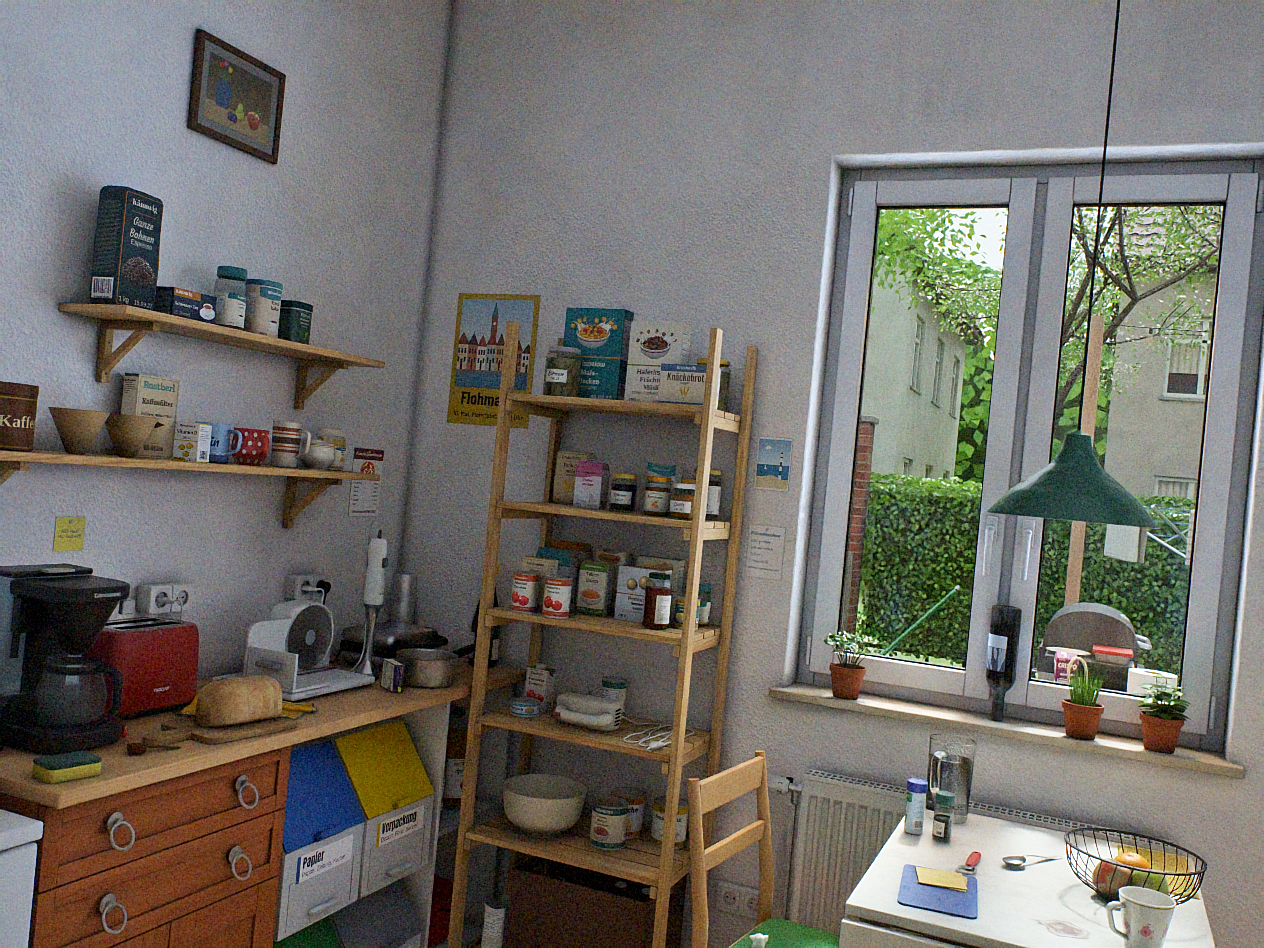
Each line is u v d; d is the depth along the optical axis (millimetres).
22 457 2077
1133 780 2709
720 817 3130
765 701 3091
